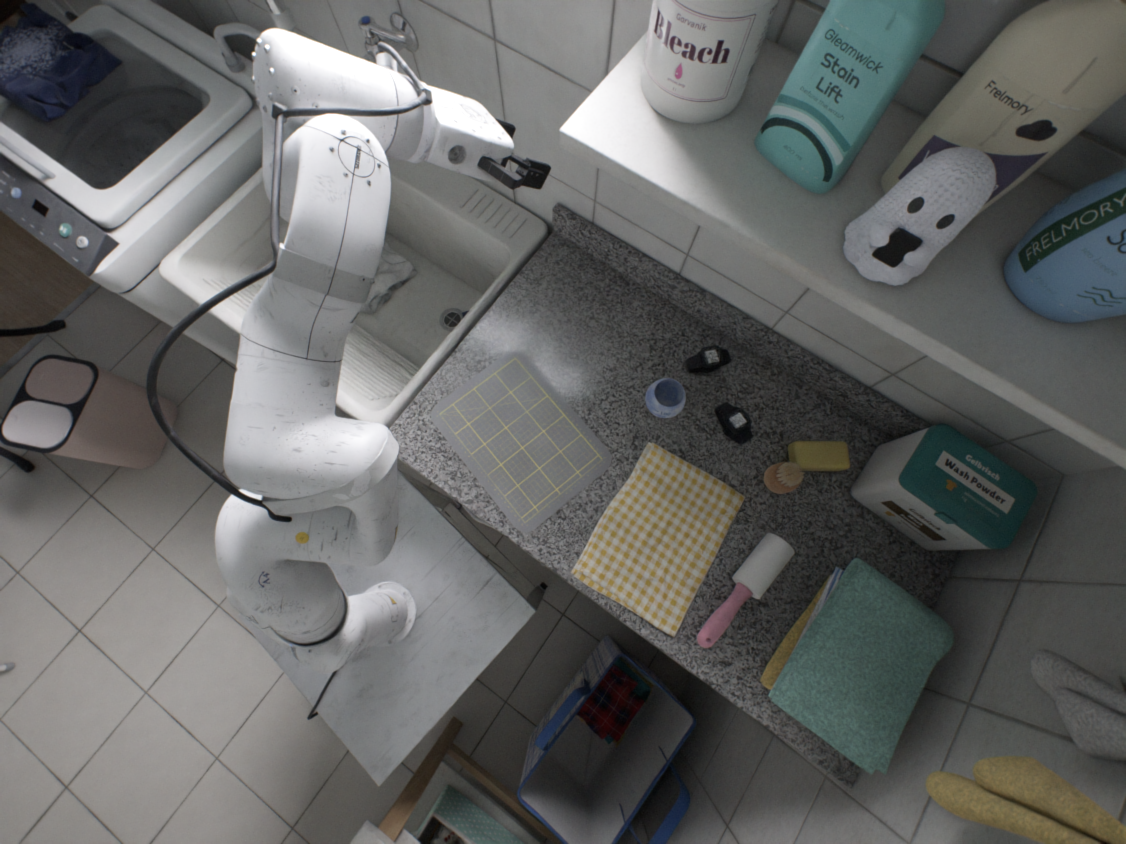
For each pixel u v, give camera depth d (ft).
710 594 2.640
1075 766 1.642
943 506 2.292
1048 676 1.671
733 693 2.507
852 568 2.379
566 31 2.049
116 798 4.791
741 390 2.967
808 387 2.976
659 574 2.654
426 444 2.860
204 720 4.986
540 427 2.882
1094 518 2.128
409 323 4.163
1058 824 1.416
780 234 1.405
